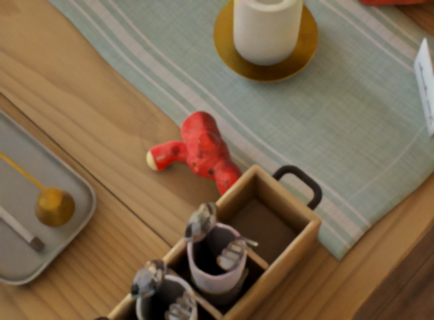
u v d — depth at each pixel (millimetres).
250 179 928
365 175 1004
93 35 1064
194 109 1032
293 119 1027
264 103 1034
